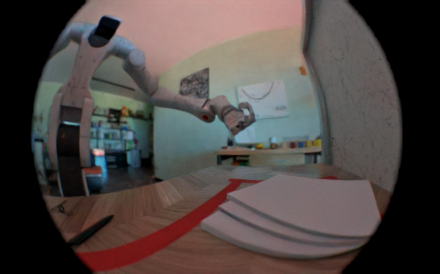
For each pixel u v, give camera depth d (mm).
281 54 1270
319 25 189
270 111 1344
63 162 106
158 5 768
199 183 379
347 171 222
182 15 1089
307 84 1108
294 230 88
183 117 2068
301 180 236
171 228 135
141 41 1413
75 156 162
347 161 234
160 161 2359
